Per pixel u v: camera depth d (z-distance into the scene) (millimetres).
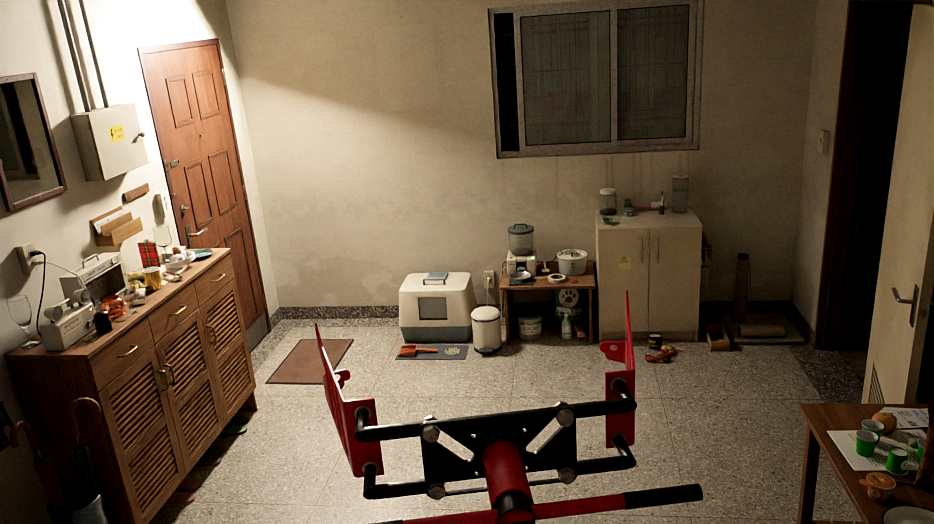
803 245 4452
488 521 1490
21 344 2769
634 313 4465
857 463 2154
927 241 2384
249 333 4776
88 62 3239
